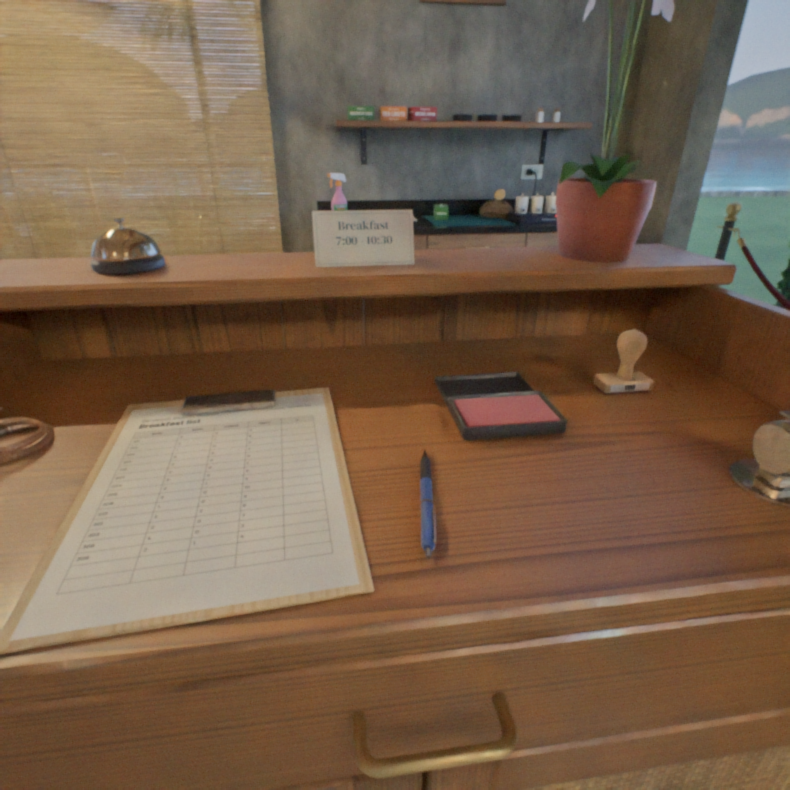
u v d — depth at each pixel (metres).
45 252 2.635
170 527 0.389
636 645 0.356
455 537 0.386
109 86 2.366
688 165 2.463
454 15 2.481
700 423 0.545
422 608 0.326
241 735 0.339
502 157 2.799
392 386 0.628
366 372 0.667
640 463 0.476
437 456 0.486
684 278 0.666
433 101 2.631
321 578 0.343
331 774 0.373
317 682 0.326
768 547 0.377
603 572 0.354
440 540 0.383
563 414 0.563
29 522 0.400
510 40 2.560
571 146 2.824
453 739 0.376
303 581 0.341
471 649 0.336
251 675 0.319
